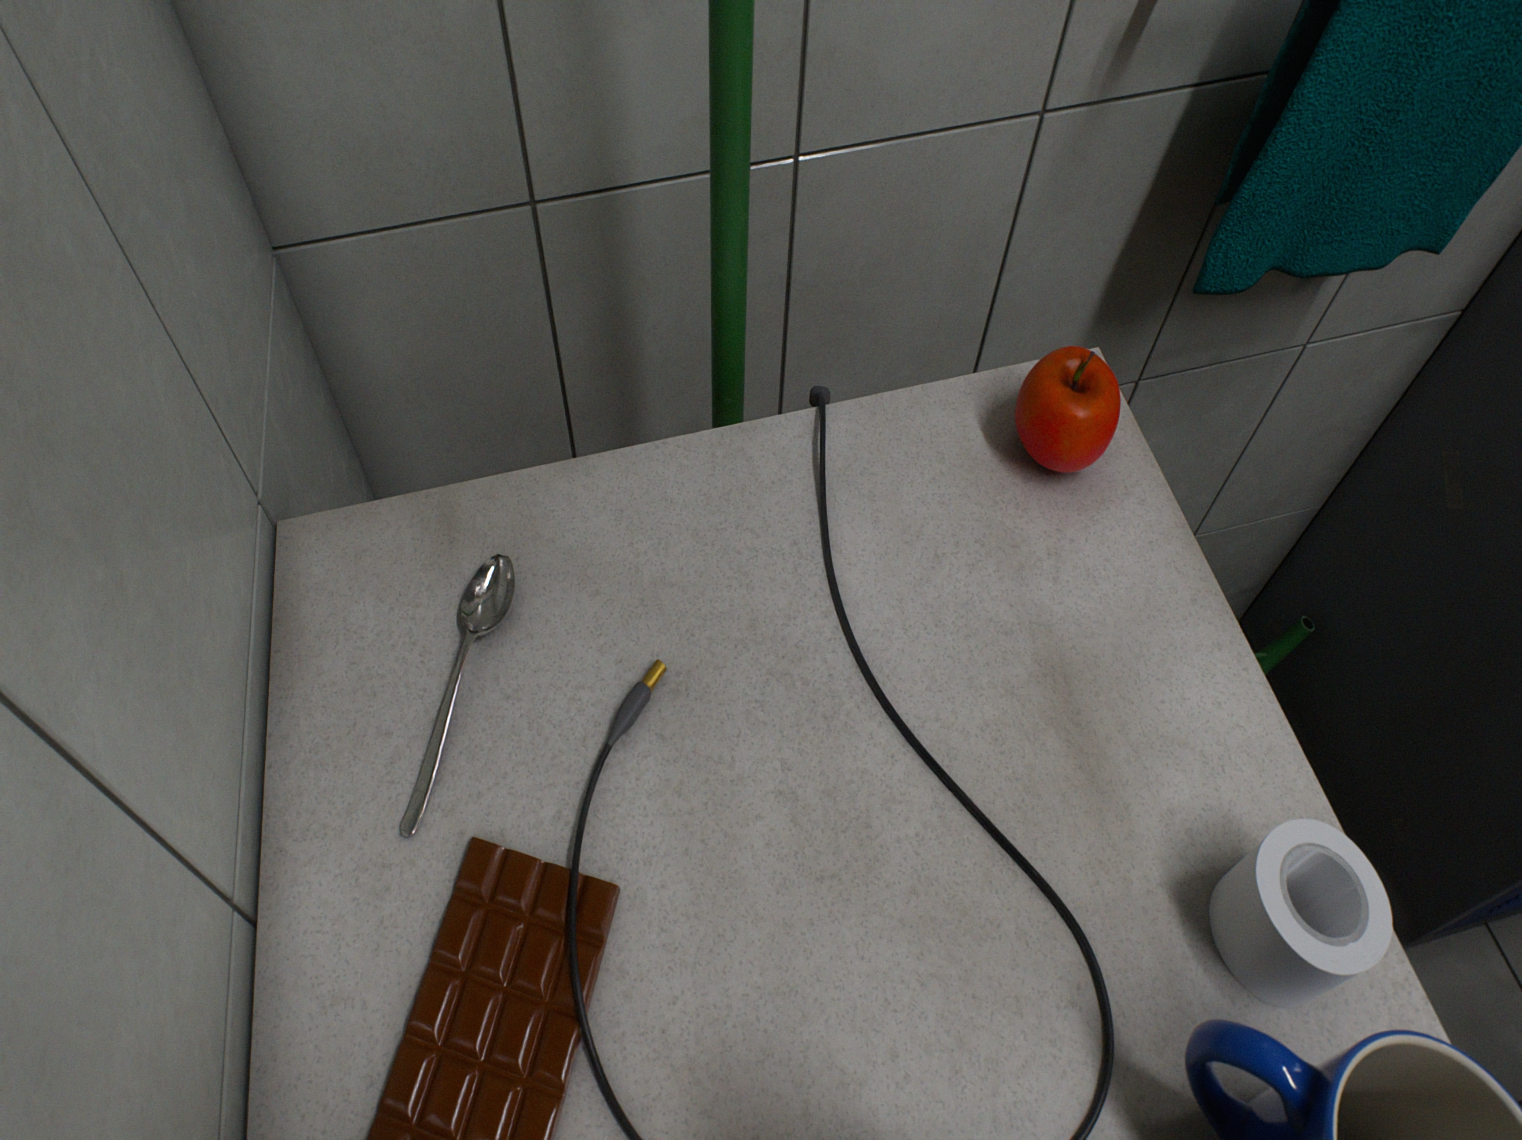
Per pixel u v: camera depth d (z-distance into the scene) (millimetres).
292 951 459
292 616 548
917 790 497
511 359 784
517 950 455
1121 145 776
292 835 486
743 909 468
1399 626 1199
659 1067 434
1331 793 1359
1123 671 529
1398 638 1203
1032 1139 420
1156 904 468
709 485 591
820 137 704
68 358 373
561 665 532
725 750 508
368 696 523
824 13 637
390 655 535
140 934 364
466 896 467
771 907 468
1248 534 1307
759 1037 440
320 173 633
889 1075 432
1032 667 531
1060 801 494
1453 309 1048
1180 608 548
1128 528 575
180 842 406
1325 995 448
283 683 527
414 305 724
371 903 470
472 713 518
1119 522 577
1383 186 749
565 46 612
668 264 753
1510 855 1091
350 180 642
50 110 388
